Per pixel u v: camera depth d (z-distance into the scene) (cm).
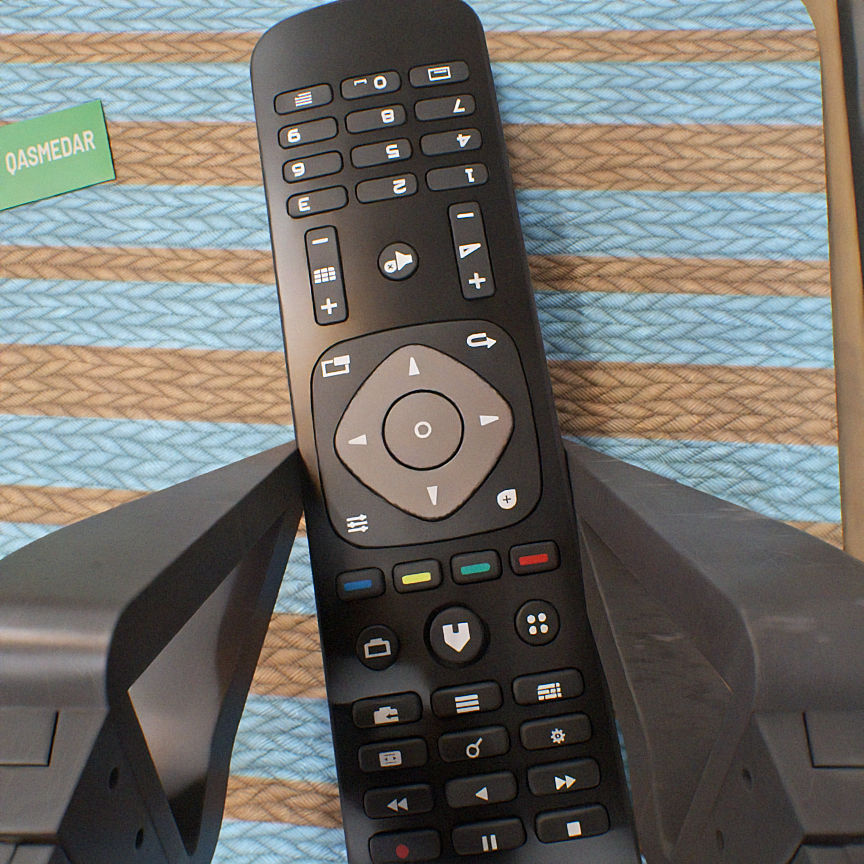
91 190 17.1
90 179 17.1
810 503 14.7
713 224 15.9
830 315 15.4
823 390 15.1
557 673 12.3
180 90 17.5
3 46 18.0
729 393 15.2
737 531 9.2
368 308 13.8
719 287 15.6
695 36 16.8
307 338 13.8
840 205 16.2
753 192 16.0
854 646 7.1
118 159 17.2
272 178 14.5
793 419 15.0
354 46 14.8
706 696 10.6
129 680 7.5
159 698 10.5
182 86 17.5
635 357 15.5
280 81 14.9
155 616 8.0
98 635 7.1
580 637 12.5
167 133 17.3
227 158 17.0
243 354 16.1
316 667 14.8
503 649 12.5
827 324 15.3
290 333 13.9
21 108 17.7
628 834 11.9
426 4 14.9
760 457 14.9
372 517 13.1
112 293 16.6
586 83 16.7
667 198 16.1
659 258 15.9
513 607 12.6
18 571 8.0
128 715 7.6
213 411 16.0
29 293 16.8
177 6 17.9
